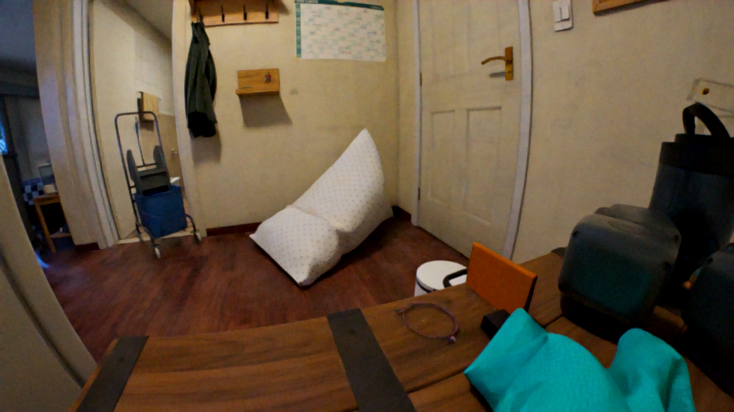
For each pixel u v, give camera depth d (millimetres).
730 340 98
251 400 179
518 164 918
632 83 444
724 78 242
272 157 1705
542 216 847
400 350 240
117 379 167
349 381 203
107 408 136
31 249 215
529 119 822
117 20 1348
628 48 423
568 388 76
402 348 242
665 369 85
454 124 1306
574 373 82
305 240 1197
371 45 1651
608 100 526
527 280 241
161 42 2544
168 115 3016
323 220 1258
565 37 594
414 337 257
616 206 289
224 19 1281
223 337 251
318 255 1163
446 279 380
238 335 257
